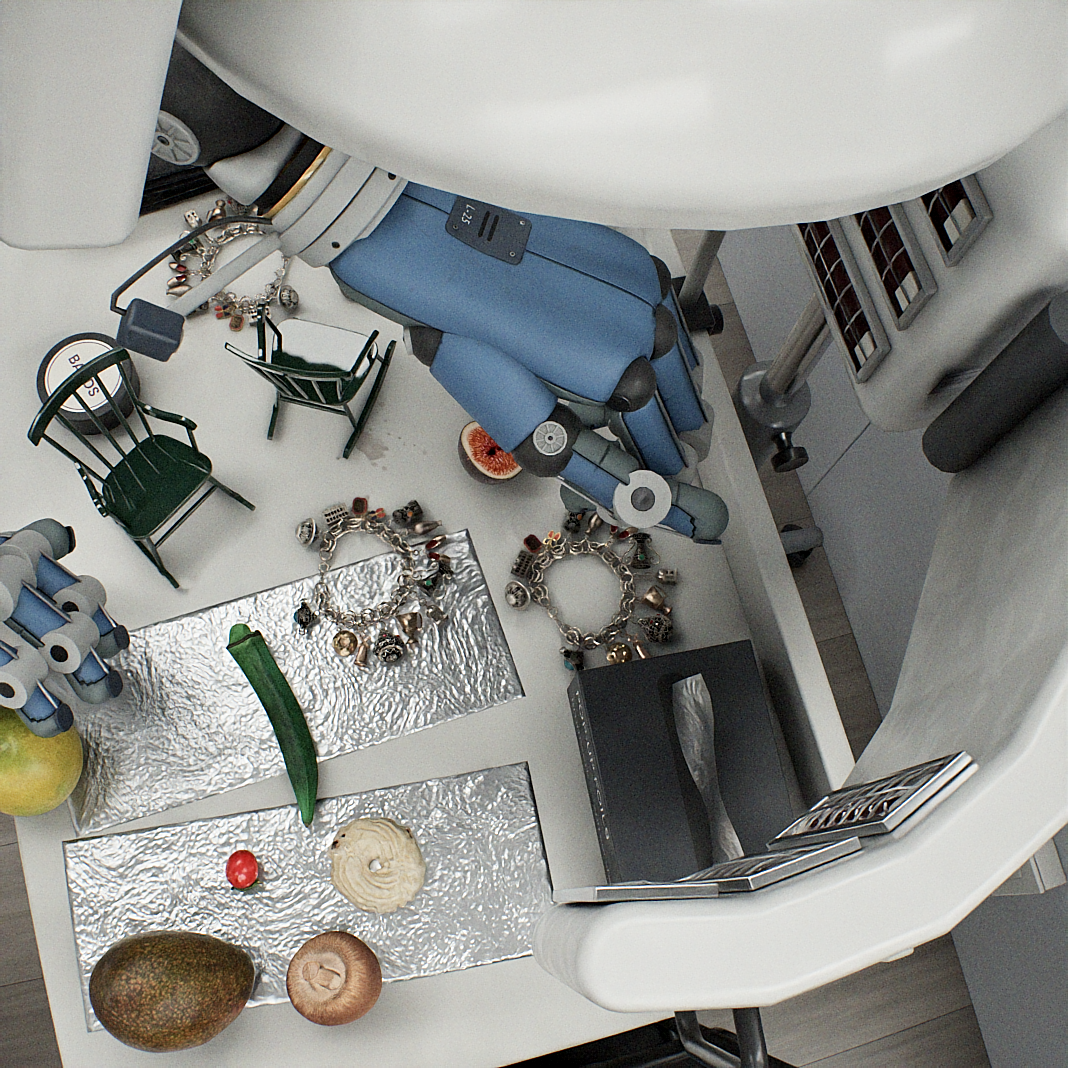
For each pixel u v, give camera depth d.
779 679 0.731
